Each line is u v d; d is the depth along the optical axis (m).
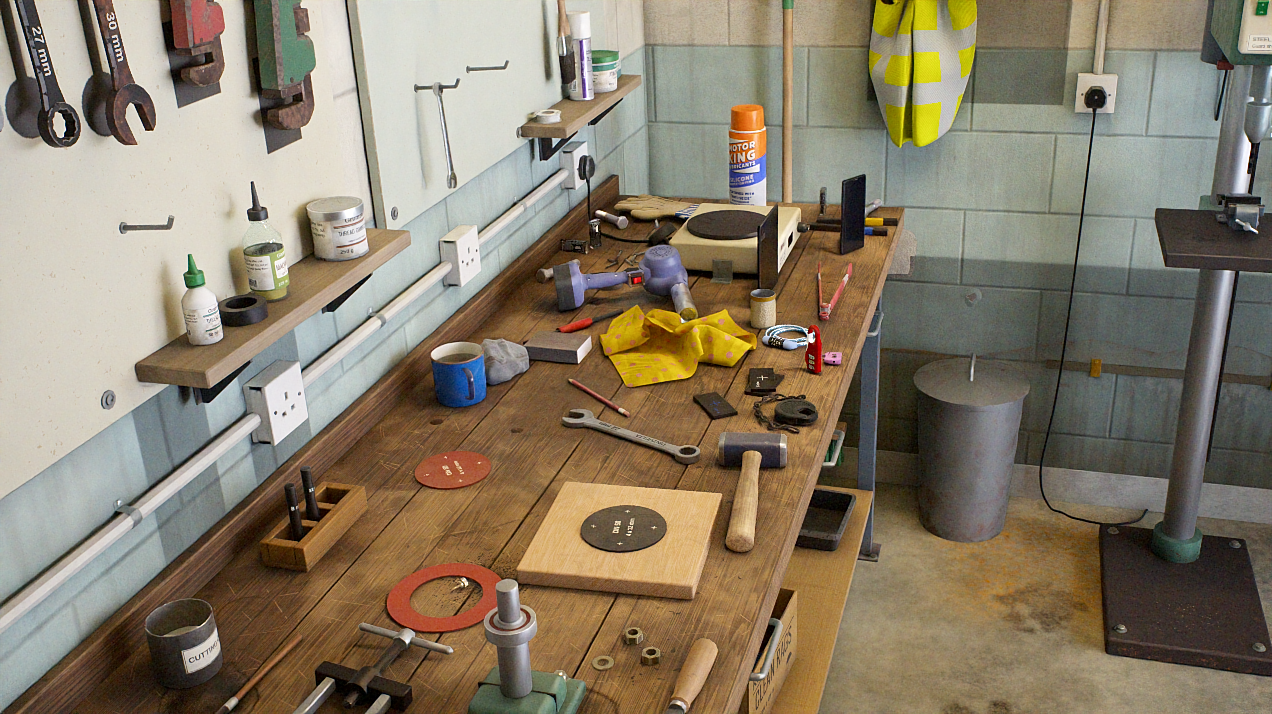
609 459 1.823
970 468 3.116
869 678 2.740
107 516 1.412
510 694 1.264
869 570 3.120
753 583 1.519
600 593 1.514
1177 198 2.988
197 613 1.423
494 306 2.370
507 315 2.358
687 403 1.981
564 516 1.639
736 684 1.352
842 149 3.177
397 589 1.534
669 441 1.866
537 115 2.428
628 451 1.843
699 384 2.043
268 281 1.551
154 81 1.400
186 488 1.546
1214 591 2.902
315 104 1.720
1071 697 2.654
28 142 1.230
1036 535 3.232
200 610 1.420
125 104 1.305
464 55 2.158
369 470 1.824
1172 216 2.627
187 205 1.473
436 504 1.725
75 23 1.278
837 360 2.080
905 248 3.226
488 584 1.535
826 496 3.009
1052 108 2.990
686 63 3.207
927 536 3.250
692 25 3.164
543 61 2.509
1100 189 3.031
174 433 1.515
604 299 2.412
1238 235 2.501
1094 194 3.040
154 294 1.429
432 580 1.555
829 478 3.547
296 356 1.761
